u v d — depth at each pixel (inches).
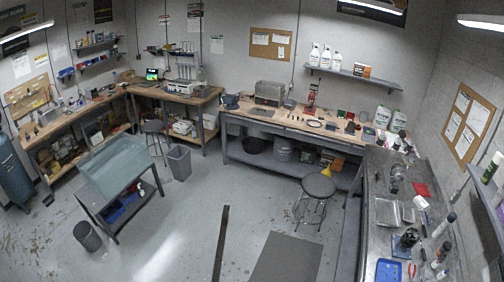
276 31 94.85
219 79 121.82
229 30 103.81
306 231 84.30
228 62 113.97
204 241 78.48
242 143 120.84
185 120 130.62
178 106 145.77
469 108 42.06
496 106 29.00
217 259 70.68
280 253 75.32
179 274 65.00
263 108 100.66
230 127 136.63
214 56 115.24
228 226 85.63
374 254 38.57
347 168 108.22
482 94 35.53
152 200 93.76
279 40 96.67
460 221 36.54
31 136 71.40
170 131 130.25
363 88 92.21
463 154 42.76
